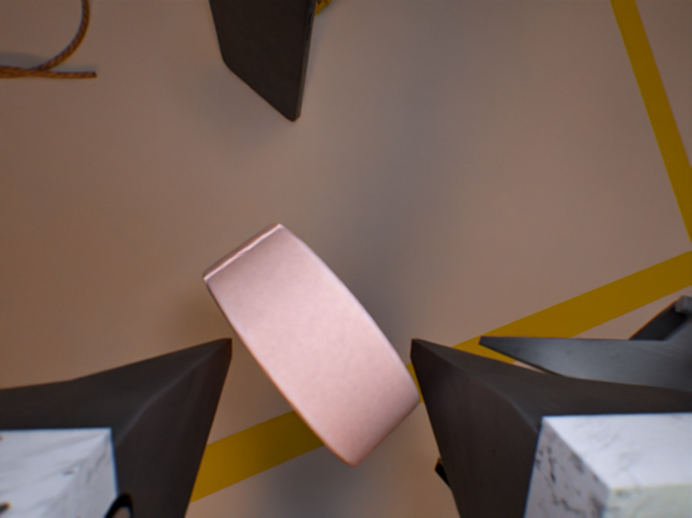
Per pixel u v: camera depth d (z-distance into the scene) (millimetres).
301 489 286
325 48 323
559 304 354
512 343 105
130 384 57
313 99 316
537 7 379
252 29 227
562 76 379
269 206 300
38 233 261
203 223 287
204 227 287
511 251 347
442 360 83
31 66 270
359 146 322
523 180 357
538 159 363
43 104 269
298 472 287
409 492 305
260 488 280
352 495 295
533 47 373
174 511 61
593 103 385
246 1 207
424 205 331
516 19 372
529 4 377
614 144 386
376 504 298
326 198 311
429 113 340
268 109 307
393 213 324
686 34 424
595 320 361
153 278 276
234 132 299
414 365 105
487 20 364
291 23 196
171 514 60
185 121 291
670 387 85
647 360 89
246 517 276
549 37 379
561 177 367
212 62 299
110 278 269
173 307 277
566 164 370
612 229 376
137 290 273
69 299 262
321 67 320
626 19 405
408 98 337
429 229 330
